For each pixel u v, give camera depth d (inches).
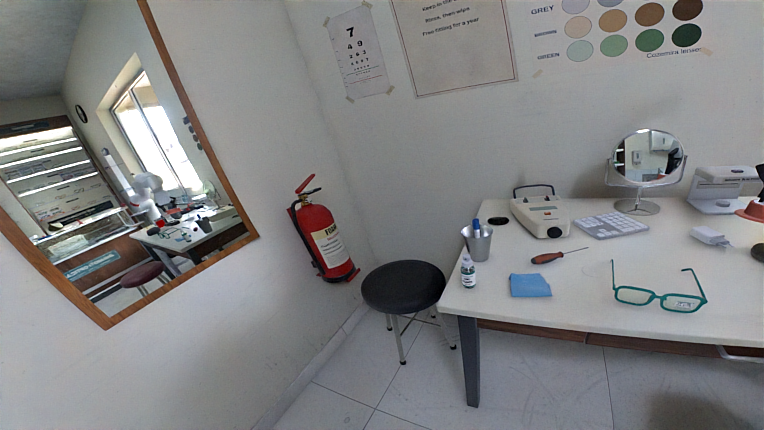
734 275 13.78
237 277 31.92
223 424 27.69
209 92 27.96
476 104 33.57
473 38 28.67
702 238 17.71
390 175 46.60
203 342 27.28
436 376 38.28
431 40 30.91
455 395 34.30
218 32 27.77
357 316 54.30
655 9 19.14
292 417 35.12
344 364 44.29
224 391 28.61
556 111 29.47
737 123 20.57
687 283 14.70
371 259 59.75
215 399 27.42
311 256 39.90
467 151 37.98
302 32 37.78
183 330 25.51
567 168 32.59
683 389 24.83
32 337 14.78
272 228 36.91
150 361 22.15
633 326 13.28
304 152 42.01
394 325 38.53
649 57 21.73
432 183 43.75
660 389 26.00
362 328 52.64
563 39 24.65
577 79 26.38
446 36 29.85
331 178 47.88
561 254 21.09
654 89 23.12
